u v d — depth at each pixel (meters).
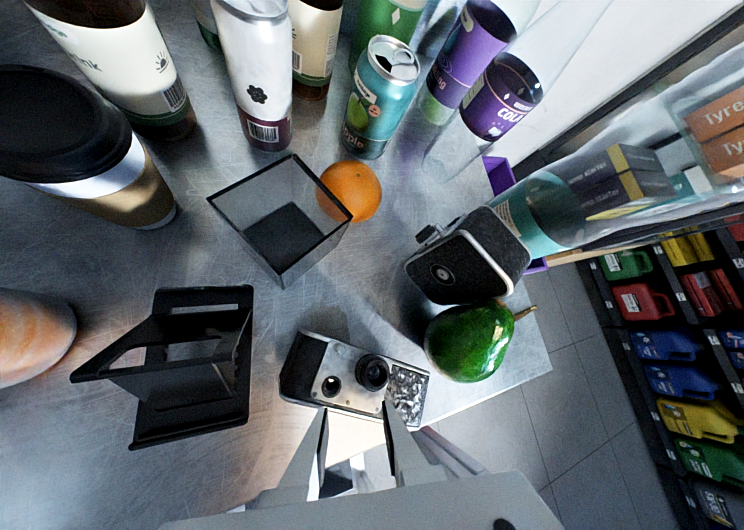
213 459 0.179
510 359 0.302
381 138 0.267
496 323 0.182
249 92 0.192
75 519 0.149
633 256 1.538
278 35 0.160
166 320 0.179
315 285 0.243
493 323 0.182
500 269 0.176
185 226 0.217
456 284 0.224
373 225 0.287
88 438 0.161
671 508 1.451
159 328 0.166
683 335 1.373
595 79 0.591
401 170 0.329
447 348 0.205
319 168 0.284
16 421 0.152
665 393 1.435
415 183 0.331
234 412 0.189
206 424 0.175
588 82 0.597
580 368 1.519
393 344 0.254
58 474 0.152
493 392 0.280
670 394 1.417
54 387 0.162
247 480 0.183
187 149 0.237
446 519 0.065
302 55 0.250
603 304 1.678
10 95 0.114
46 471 0.151
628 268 1.536
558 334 1.537
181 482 0.170
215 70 0.273
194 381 0.154
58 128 0.118
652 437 1.508
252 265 0.227
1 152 0.107
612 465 1.386
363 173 0.256
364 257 0.271
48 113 0.118
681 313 1.592
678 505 1.430
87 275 0.184
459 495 0.071
